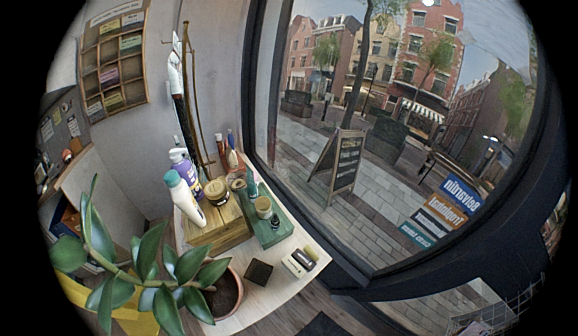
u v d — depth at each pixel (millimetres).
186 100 246
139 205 469
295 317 414
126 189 355
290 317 411
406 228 213
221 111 751
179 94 243
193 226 245
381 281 266
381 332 264
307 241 468
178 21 198
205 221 263
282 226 431
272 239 380
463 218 104
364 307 368
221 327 129
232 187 604
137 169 415
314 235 496
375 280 301
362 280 331
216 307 140
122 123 241
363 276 345
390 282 223
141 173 448
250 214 444
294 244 448
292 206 613
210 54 473
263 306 231
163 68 316
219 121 780
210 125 744
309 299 525
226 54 539
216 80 604
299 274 306
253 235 445
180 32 257
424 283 134
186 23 112
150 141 447
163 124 482
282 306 467
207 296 153
